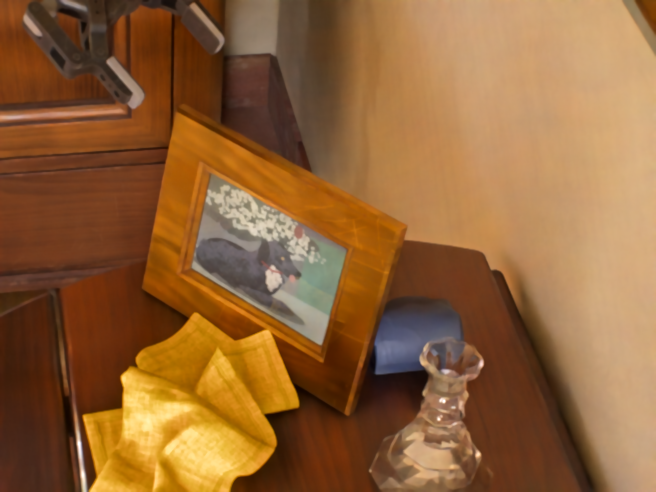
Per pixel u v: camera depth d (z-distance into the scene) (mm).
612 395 1364
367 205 1312
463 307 1505
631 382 1319
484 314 1500
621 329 1331
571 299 1445
